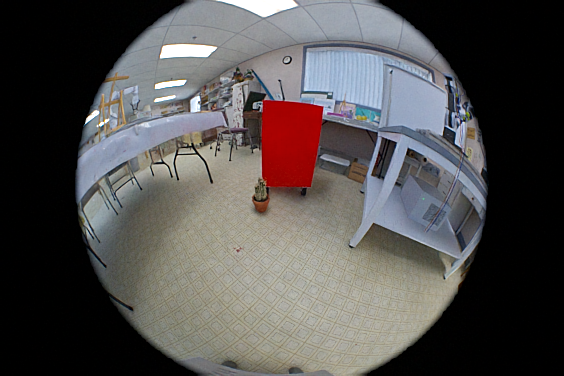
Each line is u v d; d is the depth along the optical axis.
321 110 0.699
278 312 0.346
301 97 1.871
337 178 1.477
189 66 1.558
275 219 0.852
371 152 1.624
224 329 0.231
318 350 0.160
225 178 1.315
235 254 0.591
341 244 0.673
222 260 0.544
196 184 1.168
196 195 1.006
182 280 0.376
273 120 0.722
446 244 0.226
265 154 0.839
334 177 1.496
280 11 0.441
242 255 0.592
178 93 3.369
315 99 1.744
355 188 1.288
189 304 0.281
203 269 0.471
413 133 0.257
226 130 1.655
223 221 0.789
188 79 2.345
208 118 0.823
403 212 0.580
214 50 1.259
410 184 0.613
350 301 0.359
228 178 1.319
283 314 0.338
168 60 0.858
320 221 0.851
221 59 1.750
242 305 0.357
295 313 0.342
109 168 0.131
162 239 0.539
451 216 0.465
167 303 0.223
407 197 0.616
